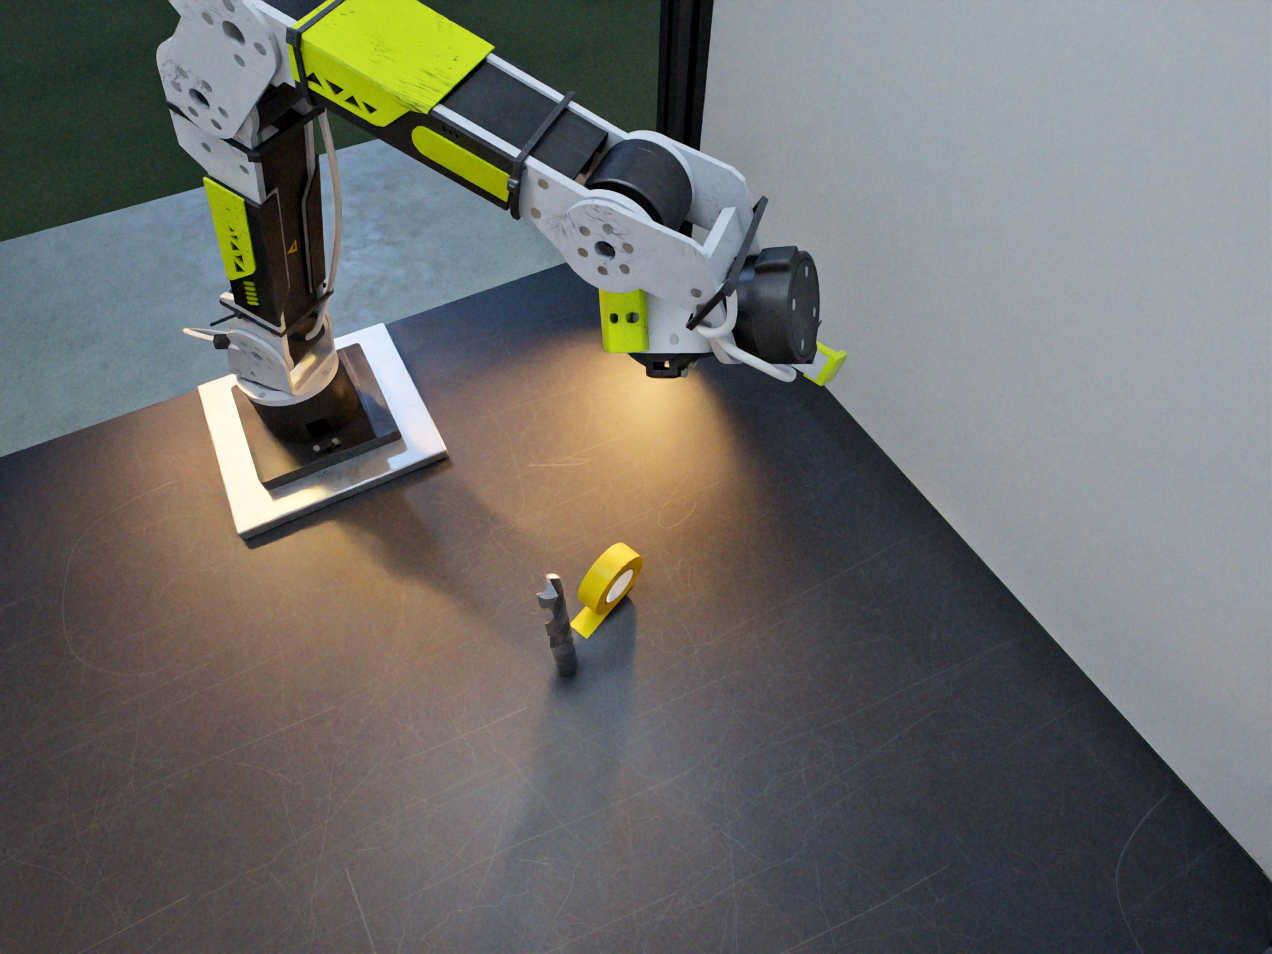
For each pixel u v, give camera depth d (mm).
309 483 694
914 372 653
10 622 625
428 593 647
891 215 598
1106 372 482
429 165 361
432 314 847
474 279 2002
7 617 628
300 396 650
